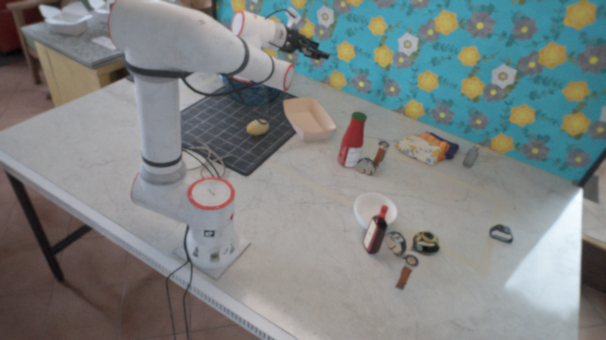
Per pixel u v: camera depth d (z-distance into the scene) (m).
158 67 0.795
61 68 1.964
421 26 1.598
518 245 1.306
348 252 1.191
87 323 1.771
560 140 1.556
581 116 1.477
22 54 3.437
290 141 1.575
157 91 0.837
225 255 1.072
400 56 1.705
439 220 1.346
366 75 1.832
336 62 1.875
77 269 1.964
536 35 1.417
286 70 1.116
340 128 1.692
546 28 1.391
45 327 1.734
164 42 0.743
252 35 1.122
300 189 1.372
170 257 1.098
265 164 1.448
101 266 1.994
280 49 1.205
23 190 1.523
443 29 1.562
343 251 1.191
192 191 0.988
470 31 1.517
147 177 0.966
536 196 1.516
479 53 1.541
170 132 0.910
